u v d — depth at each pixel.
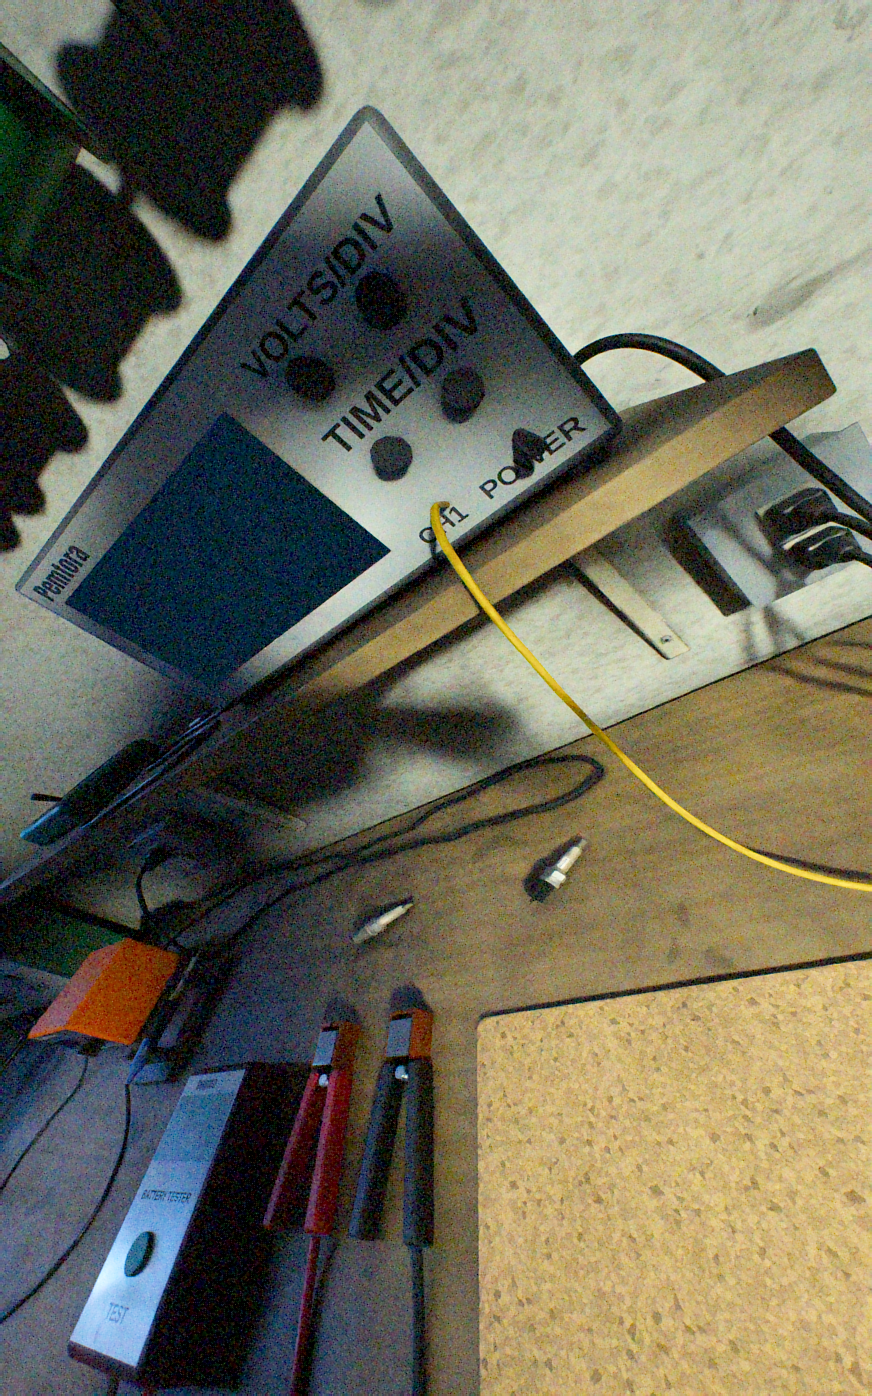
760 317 0.288
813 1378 0.157
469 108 0.244
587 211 0.265
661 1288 0.191
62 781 0.661
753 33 0.223
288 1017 0.460
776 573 0.351
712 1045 0.241
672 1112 0.230
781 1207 0.188
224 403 0.205
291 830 0.698
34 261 0.297
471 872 0.459
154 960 0.664
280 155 0.260
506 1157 0.258
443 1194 0.266
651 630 0.421
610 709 0.500
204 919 0.769
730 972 0.263
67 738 0.599
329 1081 0.355
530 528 0.196
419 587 0.264
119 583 0.267
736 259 0.273
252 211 0.275
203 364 0.196
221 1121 0.359
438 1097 0.310
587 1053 0.273
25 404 0.351
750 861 0.303
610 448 0.227
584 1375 0.186
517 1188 0.245
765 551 0.341
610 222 0.267
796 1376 0.159
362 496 0.226
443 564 0.276
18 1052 0.971
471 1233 0.245
